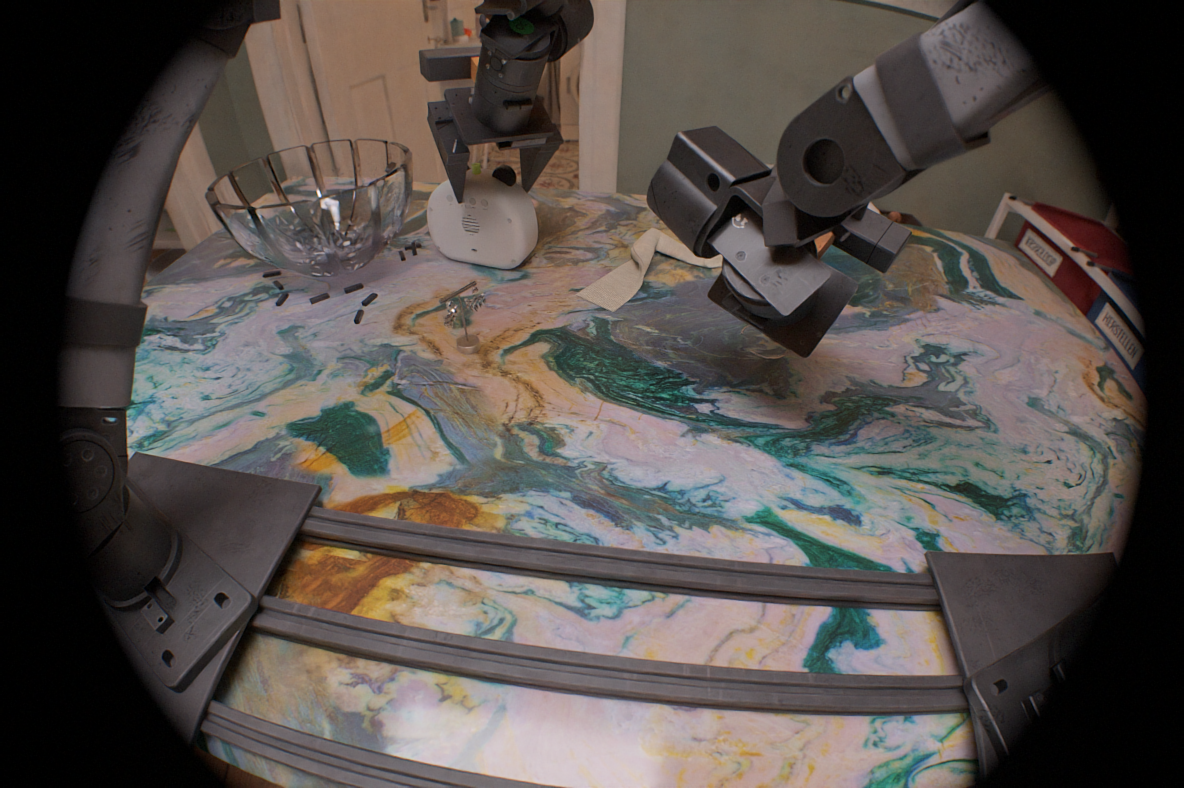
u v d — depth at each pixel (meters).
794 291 0.289
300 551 0.324
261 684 0.256
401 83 1.705
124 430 0.218
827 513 0.365
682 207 0.320
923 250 0.734
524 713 0.259
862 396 0.467
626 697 0.261
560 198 0.813
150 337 0.500
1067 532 0.349
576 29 0.433
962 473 0.397
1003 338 0.558
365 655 0.269
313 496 0.329
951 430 0.435
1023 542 0.344
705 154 0.298
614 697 0.262
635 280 0.611
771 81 1.100
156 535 0.259
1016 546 0.341
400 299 0.565
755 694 0.252
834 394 0.467
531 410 0.437
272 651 0.272
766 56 1.063
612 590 0.316
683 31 1.046
